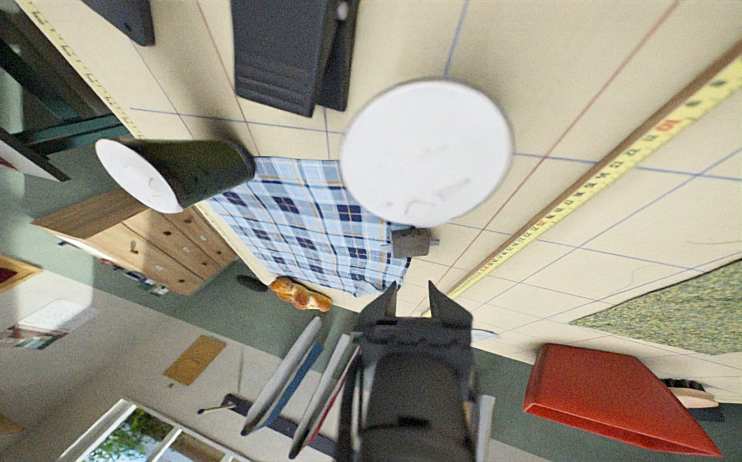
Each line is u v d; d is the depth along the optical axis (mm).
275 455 1524
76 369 1717
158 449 1623
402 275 419
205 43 190
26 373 1467
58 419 1659
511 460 1513
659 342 338
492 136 89
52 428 1621
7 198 1125
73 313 1555
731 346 294
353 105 194
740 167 148
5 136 727
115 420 1739
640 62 125
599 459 1518
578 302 323
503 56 140
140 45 200
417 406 109
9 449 1539
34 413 1595
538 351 524
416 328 143
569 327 389
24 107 1063
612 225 210
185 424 1641
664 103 135
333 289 619
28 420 1581
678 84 128
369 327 160
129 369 1904
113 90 266
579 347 441
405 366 135
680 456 1500
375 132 103
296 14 123
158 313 2143
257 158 283
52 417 1667
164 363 1940
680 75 125
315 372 1895
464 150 96
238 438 1587
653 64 124
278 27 129
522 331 462
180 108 257
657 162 160
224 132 266
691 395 394
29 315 1367
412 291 469
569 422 456
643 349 373
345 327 2183
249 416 1337
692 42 115
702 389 403
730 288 223
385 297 193
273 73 144
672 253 214
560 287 308
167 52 207
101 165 1377
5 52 861
